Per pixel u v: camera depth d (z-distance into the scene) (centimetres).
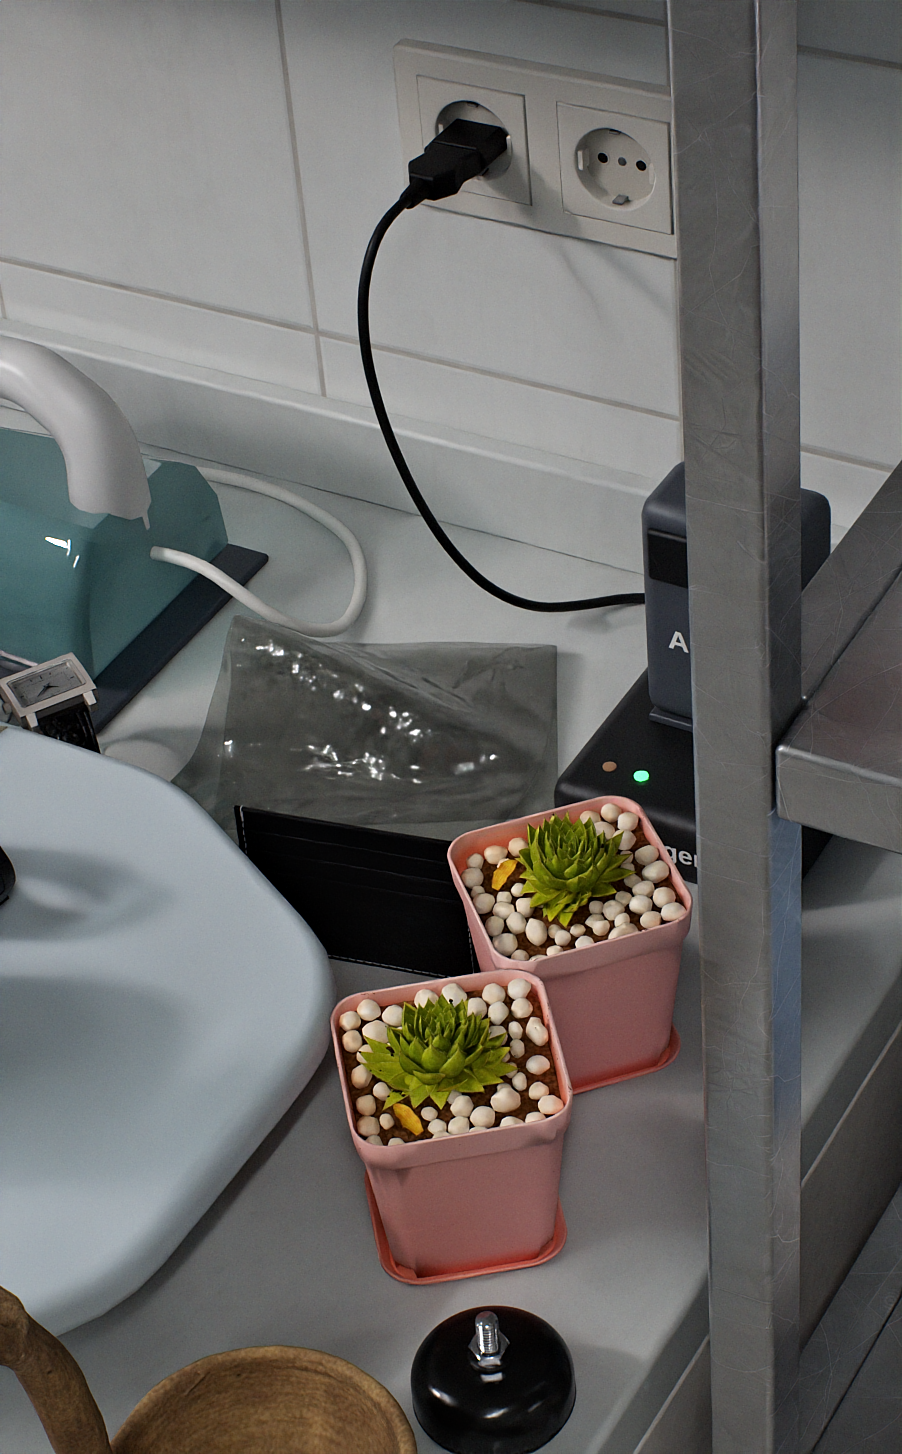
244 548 145.4
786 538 80.4
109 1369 106.5
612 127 127.9
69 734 127.7
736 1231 97.2
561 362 138.6
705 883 88.1
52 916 112.4
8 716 136.2
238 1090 104.5
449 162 129.5
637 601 140.0
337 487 148.8
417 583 142.9
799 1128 95.9
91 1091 105.0
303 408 146.8
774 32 70.7
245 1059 105.7
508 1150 104.1
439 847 116.8
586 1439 102.5
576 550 143.1
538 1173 105.3
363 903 119.9
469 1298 107.9
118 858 114.8
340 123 136.7
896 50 119.6
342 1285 108.8
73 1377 89.4
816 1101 114.6
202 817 116.5
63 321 154.0
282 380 148.5
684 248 74.7
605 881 112.8
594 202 130.8
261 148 140.1
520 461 141.6
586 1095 115.5
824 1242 120.7
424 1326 107.0
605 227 131.5
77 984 109.4
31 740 121.0
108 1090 105.0
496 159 133.2
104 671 138.4
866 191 124.4
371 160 137.1
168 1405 98.9
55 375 133.2
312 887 120.3
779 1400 102.5
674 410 136.8
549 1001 111.5
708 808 86.1
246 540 146.8
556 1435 102.7
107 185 146.6
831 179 124.9
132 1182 101.4
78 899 113.1
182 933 111.2
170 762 133.6
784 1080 93.0
